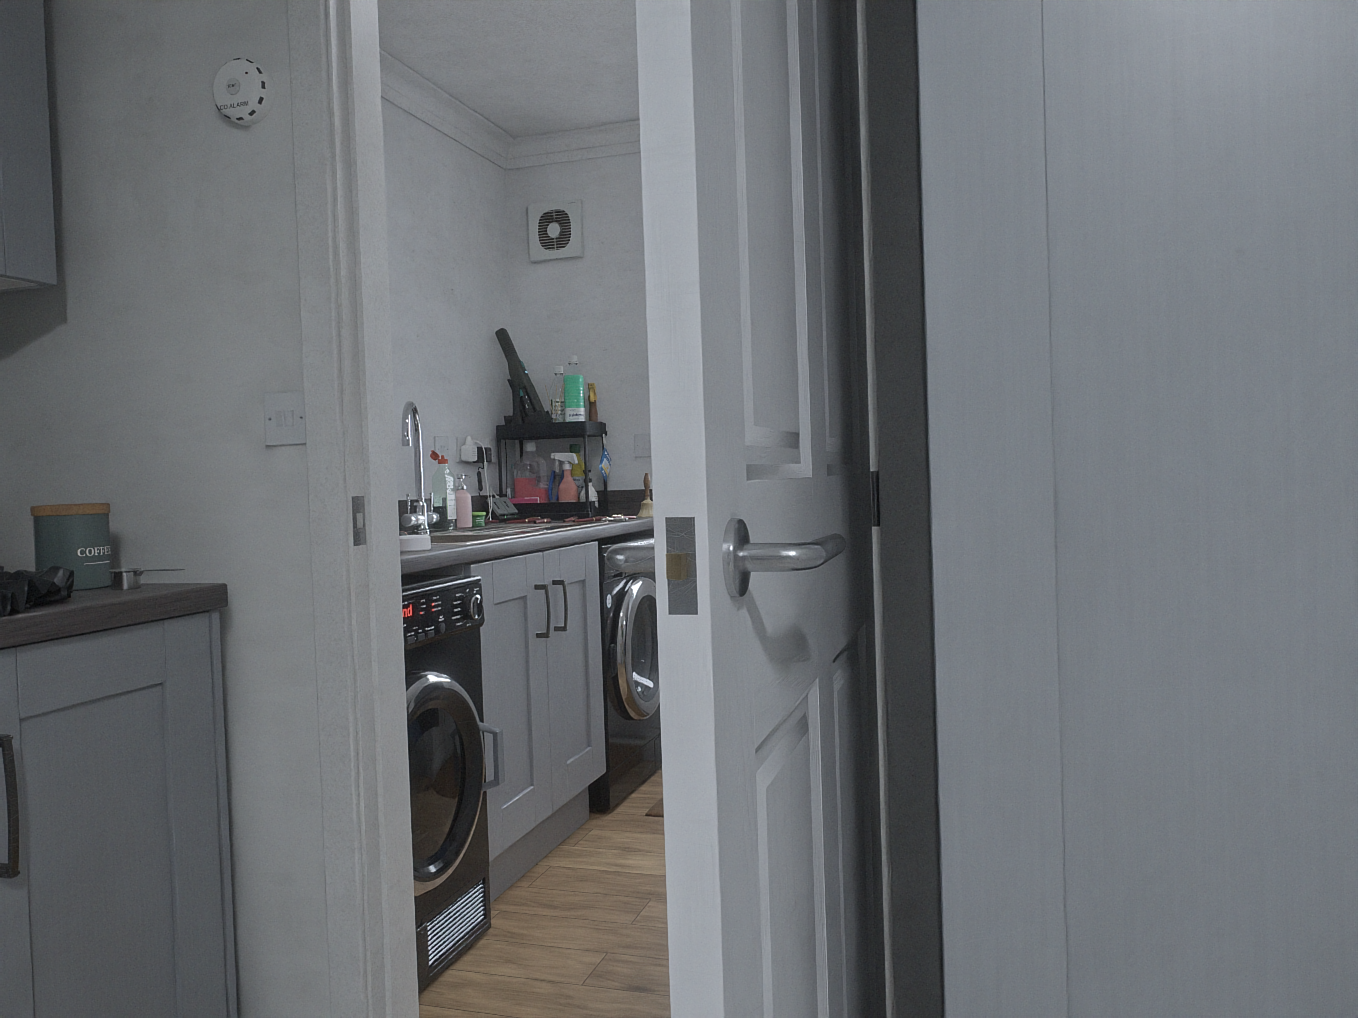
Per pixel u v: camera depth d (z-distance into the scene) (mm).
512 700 2651
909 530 1399
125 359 1800
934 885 1406
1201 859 780
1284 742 760
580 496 3766
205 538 1763
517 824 2636
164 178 1763
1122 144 779
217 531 1755
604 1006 2094
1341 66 735
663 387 640
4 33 1631
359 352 1705
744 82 771
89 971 1428
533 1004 2112
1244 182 756
